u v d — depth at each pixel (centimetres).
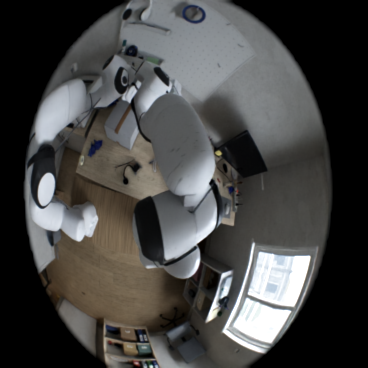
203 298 113.9
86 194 53.8
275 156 76.6
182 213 16.6
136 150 69.5
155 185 74.8
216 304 95.8
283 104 28.7
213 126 86.6
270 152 77.2
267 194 98.0
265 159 91.0
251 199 121.9
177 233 15.7
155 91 27.6
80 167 47.2
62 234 65.6
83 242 87.7
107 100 27.1
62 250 59.8
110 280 100.2
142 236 14.1
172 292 144.8
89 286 77.3
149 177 73.1
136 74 25.6
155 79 24.6
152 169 74.5
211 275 129.7
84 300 61.3
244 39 12.9
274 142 63.2
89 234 51.6
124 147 65.1
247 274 96.0
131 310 105.1
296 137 36.6
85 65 22.7
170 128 13.5
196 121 14.2
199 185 14.5
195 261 21.6
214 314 93.1
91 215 49.1
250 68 27.7
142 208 15.7
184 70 45.3
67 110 8.1
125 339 59.5
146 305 119.7
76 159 89.4
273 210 85.1
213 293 111.8
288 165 68.5
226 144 66.0
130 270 118.5
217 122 80.6
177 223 15.9
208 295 107.5
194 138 12.9
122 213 67.4
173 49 32.8
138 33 20.1
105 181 57.5
